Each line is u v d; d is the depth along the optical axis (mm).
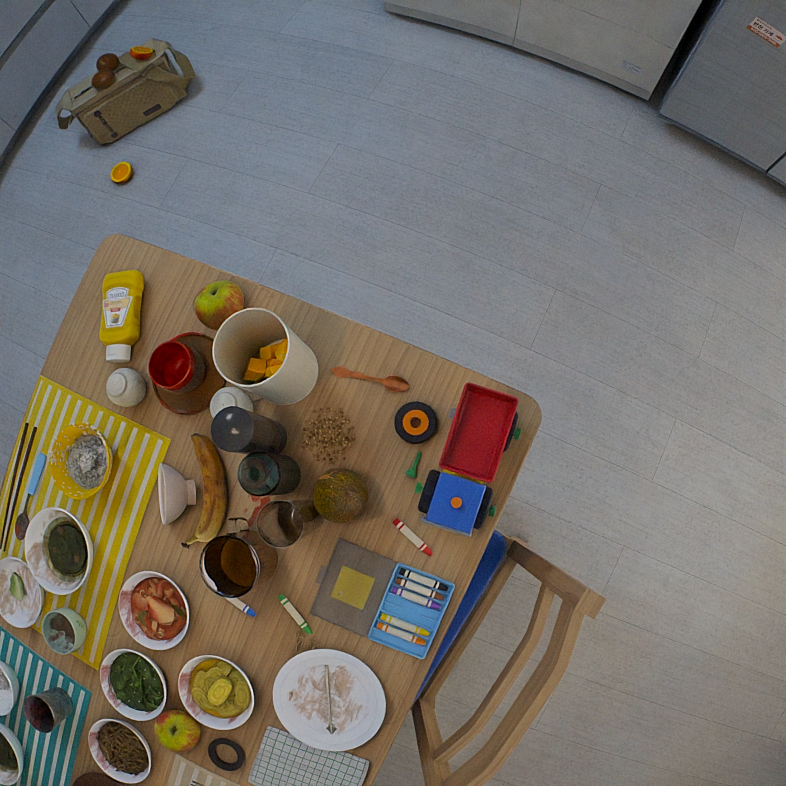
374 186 1666
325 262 1656
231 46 1680
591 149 1679
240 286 907
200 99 1671
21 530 886
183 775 878
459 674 1625
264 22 1685
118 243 907
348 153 1669
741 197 1682
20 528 886
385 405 904
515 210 1668
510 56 1688
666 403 1656
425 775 928
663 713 1627
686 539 1644
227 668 868
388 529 898
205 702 865
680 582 1640
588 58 1569
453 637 1188
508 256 1663
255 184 1662
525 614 1632
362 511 834
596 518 1643
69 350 900
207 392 895
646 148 1682
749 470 1653
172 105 1652
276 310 906
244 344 828
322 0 1690
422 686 1183
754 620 1639
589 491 1645
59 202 1654
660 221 1674
